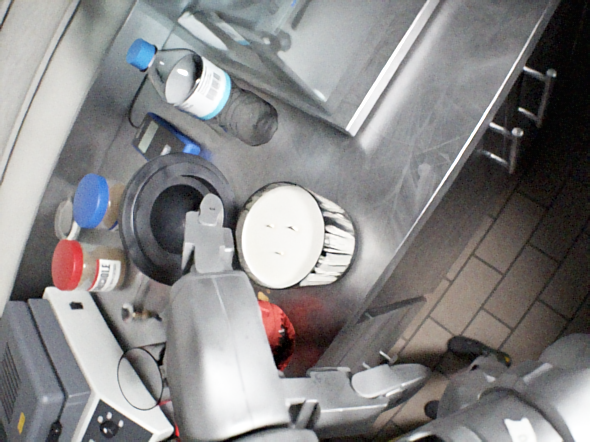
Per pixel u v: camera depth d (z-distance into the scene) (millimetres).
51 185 609
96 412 442
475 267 1106
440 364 1113
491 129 432
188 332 136
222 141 501
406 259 484
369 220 374
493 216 1099
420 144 357
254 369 131
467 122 336
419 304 918
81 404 434
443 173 342
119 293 578
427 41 367
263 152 459
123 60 585
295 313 402
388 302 566
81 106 576
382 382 166
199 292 148
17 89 482
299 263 322
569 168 994
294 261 325
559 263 977
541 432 112
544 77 398
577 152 985
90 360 480
